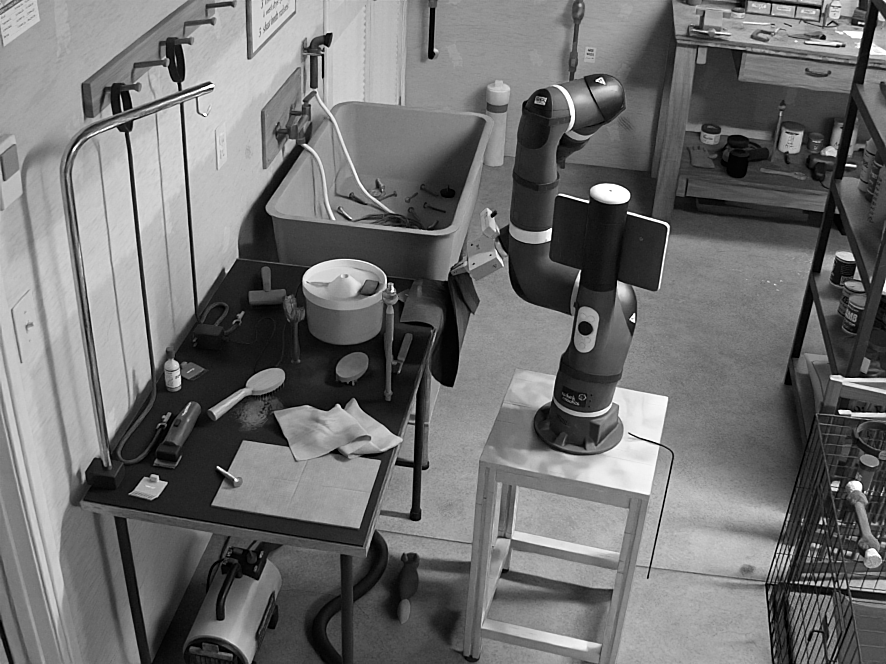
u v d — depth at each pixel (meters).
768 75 4.577
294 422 2.363
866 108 3.179
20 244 1.864
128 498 2.162
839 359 3.260
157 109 1.958
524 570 3.122
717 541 3.248
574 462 2.483
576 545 3.018
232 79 2.891
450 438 3.627
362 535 2.108
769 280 4.612
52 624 2.145
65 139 1.984
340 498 2.190
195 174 2.705
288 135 3.330
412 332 2.725
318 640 2.823
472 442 3.613
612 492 2.421
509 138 5.536
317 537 2.097
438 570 3.109
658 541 3.242
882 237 3.039
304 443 2.316
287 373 2.555
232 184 3.007
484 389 3.868
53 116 1.924
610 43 5.204
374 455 2.316
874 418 2.805
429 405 3.369
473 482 3.443
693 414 3.788
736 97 5.233
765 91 5.193
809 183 4.851
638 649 2.880
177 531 2.874
